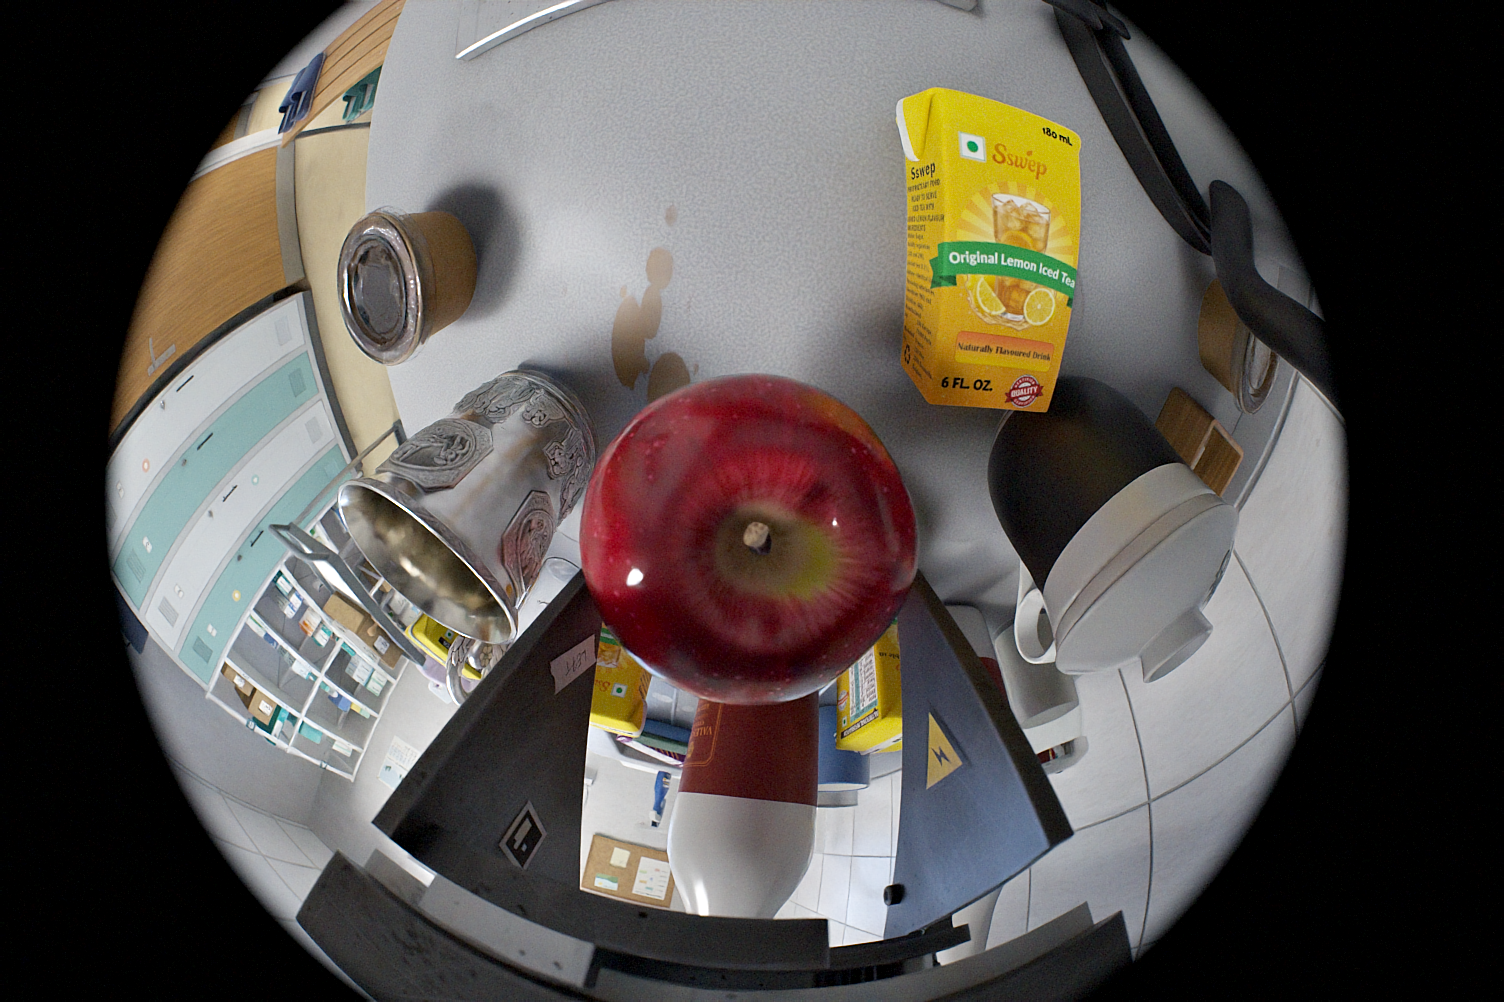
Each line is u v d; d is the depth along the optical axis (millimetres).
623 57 72
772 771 156
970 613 228
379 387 1275
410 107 69
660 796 1182
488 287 141
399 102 64
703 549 65
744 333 146
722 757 164
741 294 136
